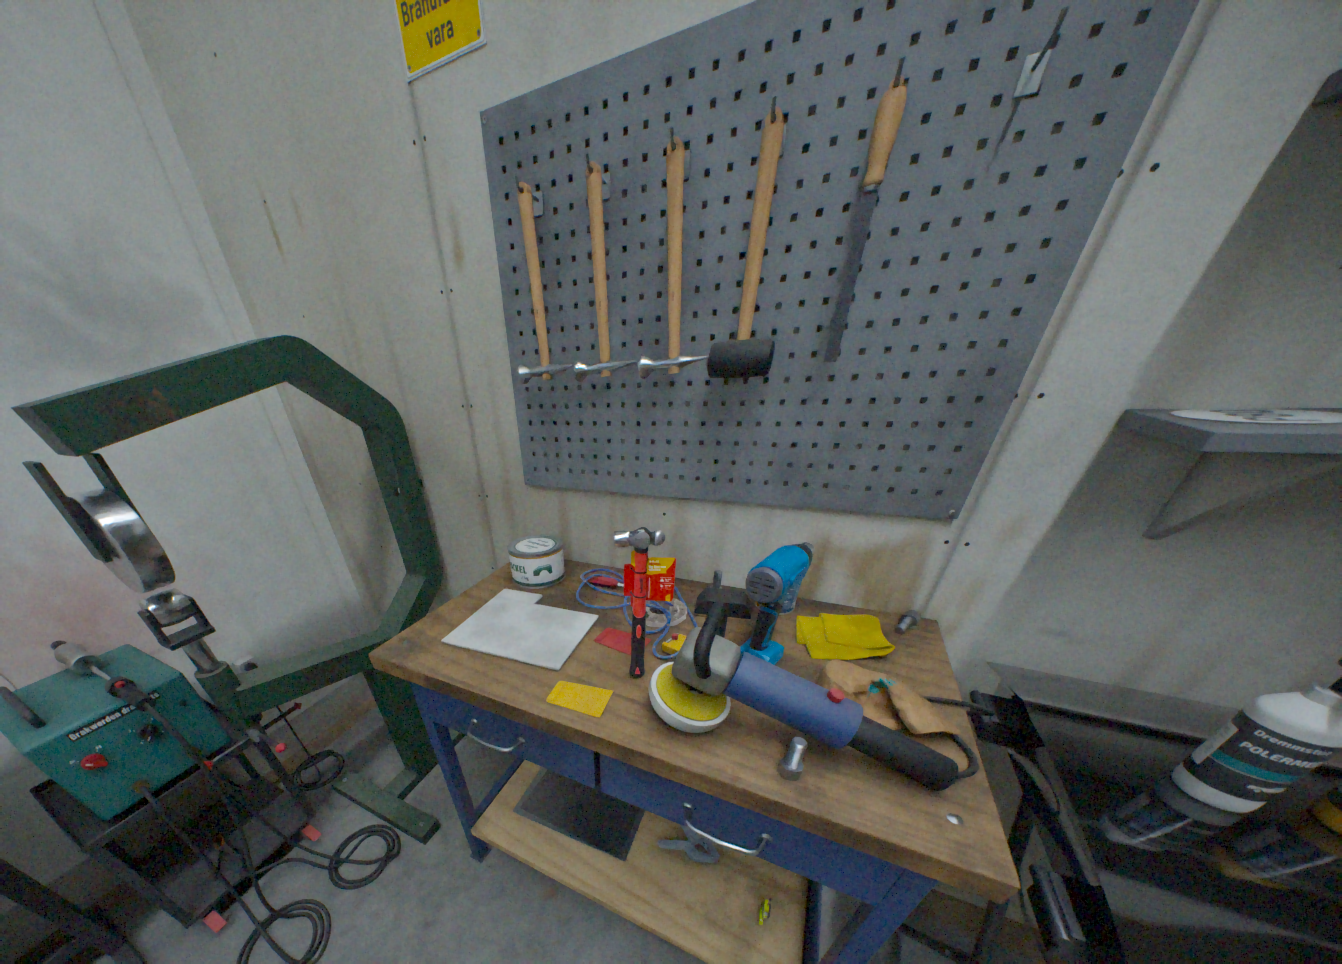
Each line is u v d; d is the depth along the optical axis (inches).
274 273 49.42
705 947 40.49
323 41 34.79
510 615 39.62
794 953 39.67
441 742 43.47
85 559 47.28
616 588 43.65
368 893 53.77
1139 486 26.30
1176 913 16.53
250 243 48.83
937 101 22.29
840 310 26.37
